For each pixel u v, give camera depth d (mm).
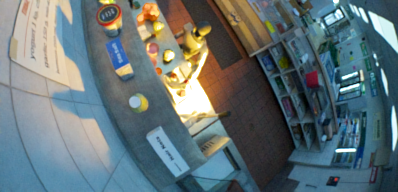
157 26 1210
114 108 482
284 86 2696
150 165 457
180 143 534
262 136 2409
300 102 2438
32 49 104
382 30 827
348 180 677
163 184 442
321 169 1478
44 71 134
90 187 111
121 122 476
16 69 59
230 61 2647
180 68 1271
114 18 465
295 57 2094
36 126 74
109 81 506
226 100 2369
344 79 4985
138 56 586
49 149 79
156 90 571
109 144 305
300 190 1354
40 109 97
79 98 260
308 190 1216
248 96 2564
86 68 399
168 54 1164
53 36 190
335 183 879
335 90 2903
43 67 133
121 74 444
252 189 1125
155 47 1257
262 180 2086
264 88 2782
